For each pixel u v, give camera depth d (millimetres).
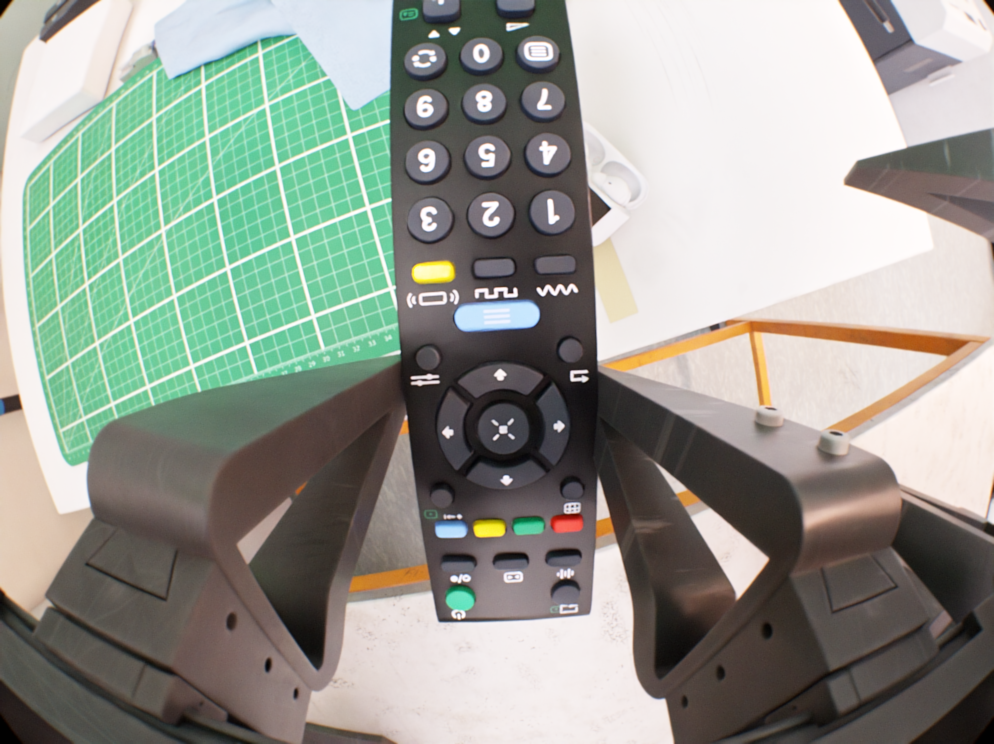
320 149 229
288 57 219
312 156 229
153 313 237
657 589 64
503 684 252
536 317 90
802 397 1029
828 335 559
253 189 230
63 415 244
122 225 228
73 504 257
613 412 86
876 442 239
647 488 80
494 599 104
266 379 63
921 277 995
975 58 434
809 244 246
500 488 96
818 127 235
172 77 209
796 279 249
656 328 251
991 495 1082
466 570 100
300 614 59
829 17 219
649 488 80
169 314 238
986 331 1032
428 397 95
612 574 242
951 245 983
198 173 227
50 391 241
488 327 90
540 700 255
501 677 251
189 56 201
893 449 240
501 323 90
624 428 80
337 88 223
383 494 1028
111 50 196
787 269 248
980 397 241
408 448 1015
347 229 236
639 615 67
